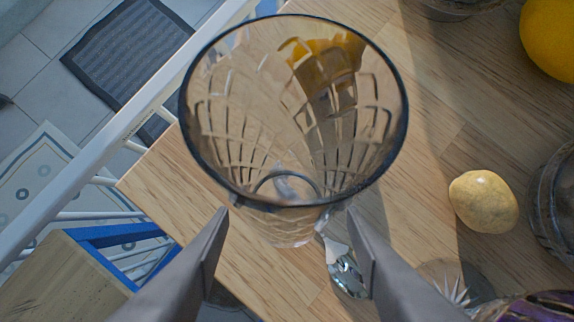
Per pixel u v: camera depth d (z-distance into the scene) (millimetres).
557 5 254
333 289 272
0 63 1235
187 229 277
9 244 369
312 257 275
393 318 98
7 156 1172
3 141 1191
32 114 1208
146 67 1235
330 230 279
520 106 298
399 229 280
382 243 130
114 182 474
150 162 285
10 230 371
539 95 300
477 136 294
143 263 953
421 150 291
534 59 286
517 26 310
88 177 396
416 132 293
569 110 299
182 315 98
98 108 1215
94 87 1216
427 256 277
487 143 293
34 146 1179
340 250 269
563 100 300
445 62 304
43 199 377
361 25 308
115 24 1252
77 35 1258
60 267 380
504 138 294
